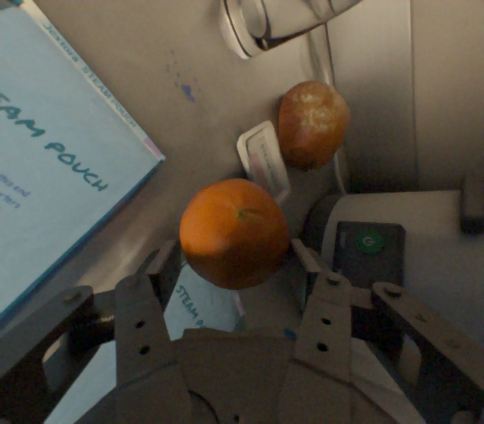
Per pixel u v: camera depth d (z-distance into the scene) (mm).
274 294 271
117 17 145
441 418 65
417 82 358
